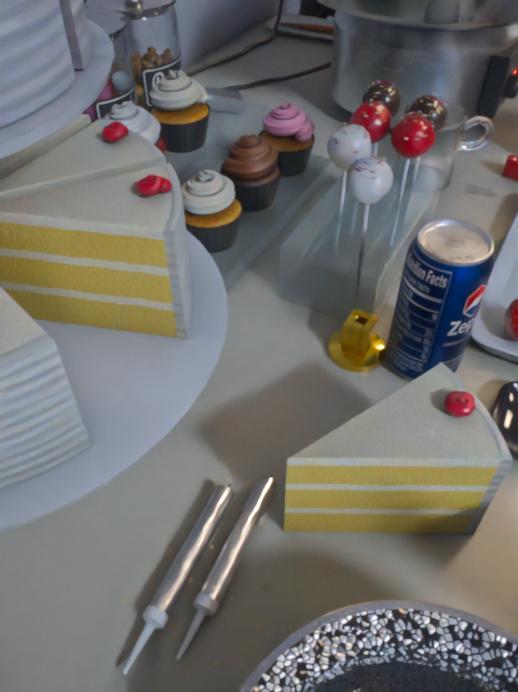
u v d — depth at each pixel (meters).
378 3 0.618
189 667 0.333
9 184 0.366
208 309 0.411
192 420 0.454
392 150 0.748
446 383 0.366
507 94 0.723
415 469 0.334
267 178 0.592
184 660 0.336
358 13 0.644
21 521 0.300
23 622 0.351
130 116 0.528
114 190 0.360
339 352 0.492
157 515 0.399
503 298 0.545
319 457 0.329
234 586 0.365
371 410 0.352
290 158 0.642
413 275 0.415
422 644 0.289
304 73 0.880
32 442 0.301
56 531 0.391
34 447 0.304
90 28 0.327
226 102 0.805
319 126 0.796
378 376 0.484
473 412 0.350
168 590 0.350
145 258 0.348
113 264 0.356
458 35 0.679
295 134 0.636
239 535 0.374
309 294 0.556
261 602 0.358
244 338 0.516
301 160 0.650
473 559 0.375
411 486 0.347
